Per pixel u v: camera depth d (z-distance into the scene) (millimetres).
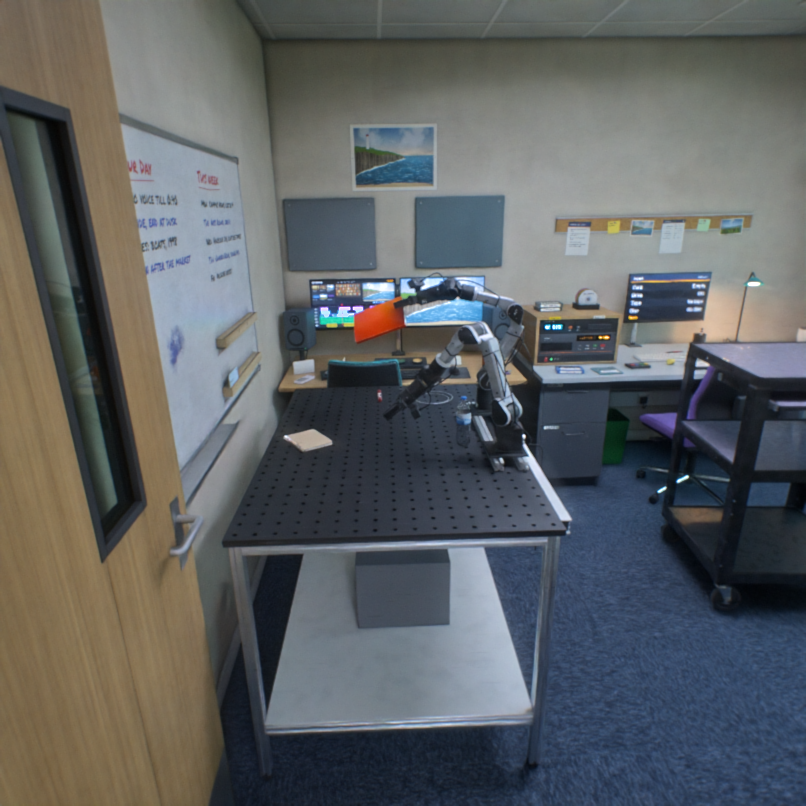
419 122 3337
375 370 2726
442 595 1950
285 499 1596
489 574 2268
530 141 3402
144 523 1053
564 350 3355
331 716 1645
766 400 2035
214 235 2045
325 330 3532
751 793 1638
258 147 2965
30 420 721
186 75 1836
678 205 3571
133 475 1024
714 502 3232
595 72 3294
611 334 3340
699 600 2435
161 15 1633
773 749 1768
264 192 3088
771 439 2434
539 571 2646
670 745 1786
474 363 3456
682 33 3200
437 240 3548
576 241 3602
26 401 714
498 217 3519
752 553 2433
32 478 721
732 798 1625
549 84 3303
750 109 3403
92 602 859
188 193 1773
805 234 3672
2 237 679
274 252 3334
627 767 1718
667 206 3570
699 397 2897
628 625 2296
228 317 2200
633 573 2620
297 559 2771
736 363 2211
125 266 1008
